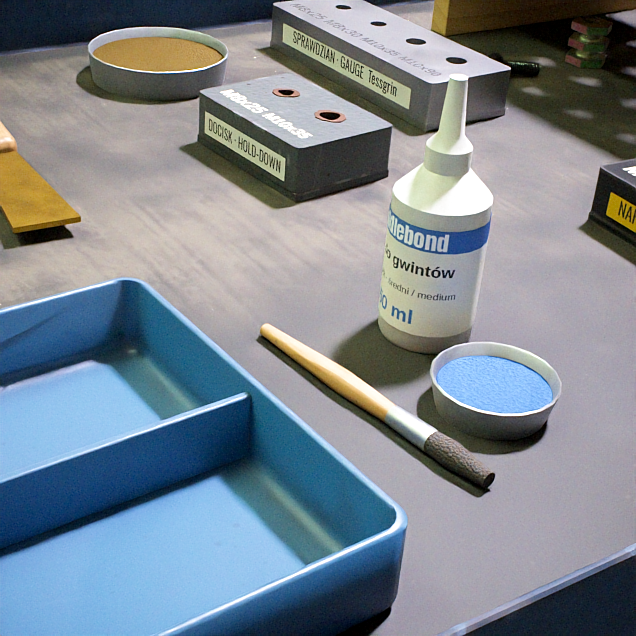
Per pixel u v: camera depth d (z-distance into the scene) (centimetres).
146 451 33.6
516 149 59.5
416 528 34.4
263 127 53.0
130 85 61.6
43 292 44.5
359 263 48.1
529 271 48.5
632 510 35.8
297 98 56.3
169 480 34.7
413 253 40.6
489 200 40.5
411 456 37.3
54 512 32.6
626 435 39.1
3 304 43.5
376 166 54.7
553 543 34.3
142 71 60.9
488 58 63.3
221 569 32.0
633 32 78.1
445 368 40.4
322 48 66.2
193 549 32.6
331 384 39.9
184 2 71.2
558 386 39.1
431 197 39.7
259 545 32.9
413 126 61.3
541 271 48.5
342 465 32.0
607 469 37.4
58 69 65.0
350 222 51.2
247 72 66.6
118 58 63.9
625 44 75.8
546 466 37.4
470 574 32.9
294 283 46.3
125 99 61.8
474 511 35.3
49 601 30.6
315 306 44.9
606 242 51.2
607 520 35.3
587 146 60.5
